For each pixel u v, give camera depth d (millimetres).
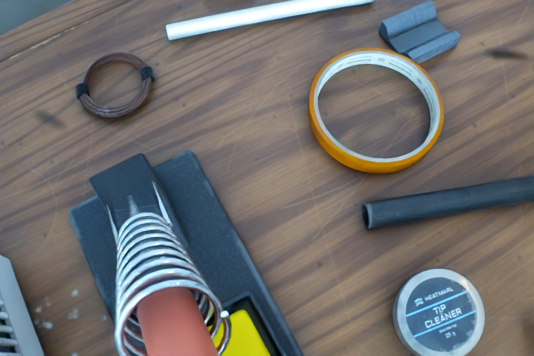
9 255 279
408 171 295
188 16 342
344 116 310
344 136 305
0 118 314
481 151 300
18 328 236
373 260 276
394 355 256
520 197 274
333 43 331
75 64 328
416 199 273
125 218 255
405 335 241
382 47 330
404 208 271
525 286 268
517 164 296
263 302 256
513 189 274
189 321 152
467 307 245
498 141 302
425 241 279
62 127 310
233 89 318
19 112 315
